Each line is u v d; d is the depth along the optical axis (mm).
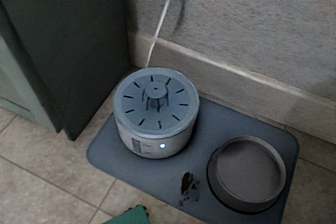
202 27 636
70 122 640
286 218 608
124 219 585
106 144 687
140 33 730
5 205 607
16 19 400
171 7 633
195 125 723
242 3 550
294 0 502
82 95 643
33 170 650
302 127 714
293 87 648
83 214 601
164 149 628
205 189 634
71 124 648
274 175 644
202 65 706
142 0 654
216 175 598
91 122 723
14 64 443
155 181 641
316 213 615
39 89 505
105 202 616
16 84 504
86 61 604
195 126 721
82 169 655
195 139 701
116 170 653
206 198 624
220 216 604
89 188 632
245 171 647
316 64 579
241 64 668
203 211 608
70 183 636
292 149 693
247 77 669
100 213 603
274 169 651
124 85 648
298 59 589
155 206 614
